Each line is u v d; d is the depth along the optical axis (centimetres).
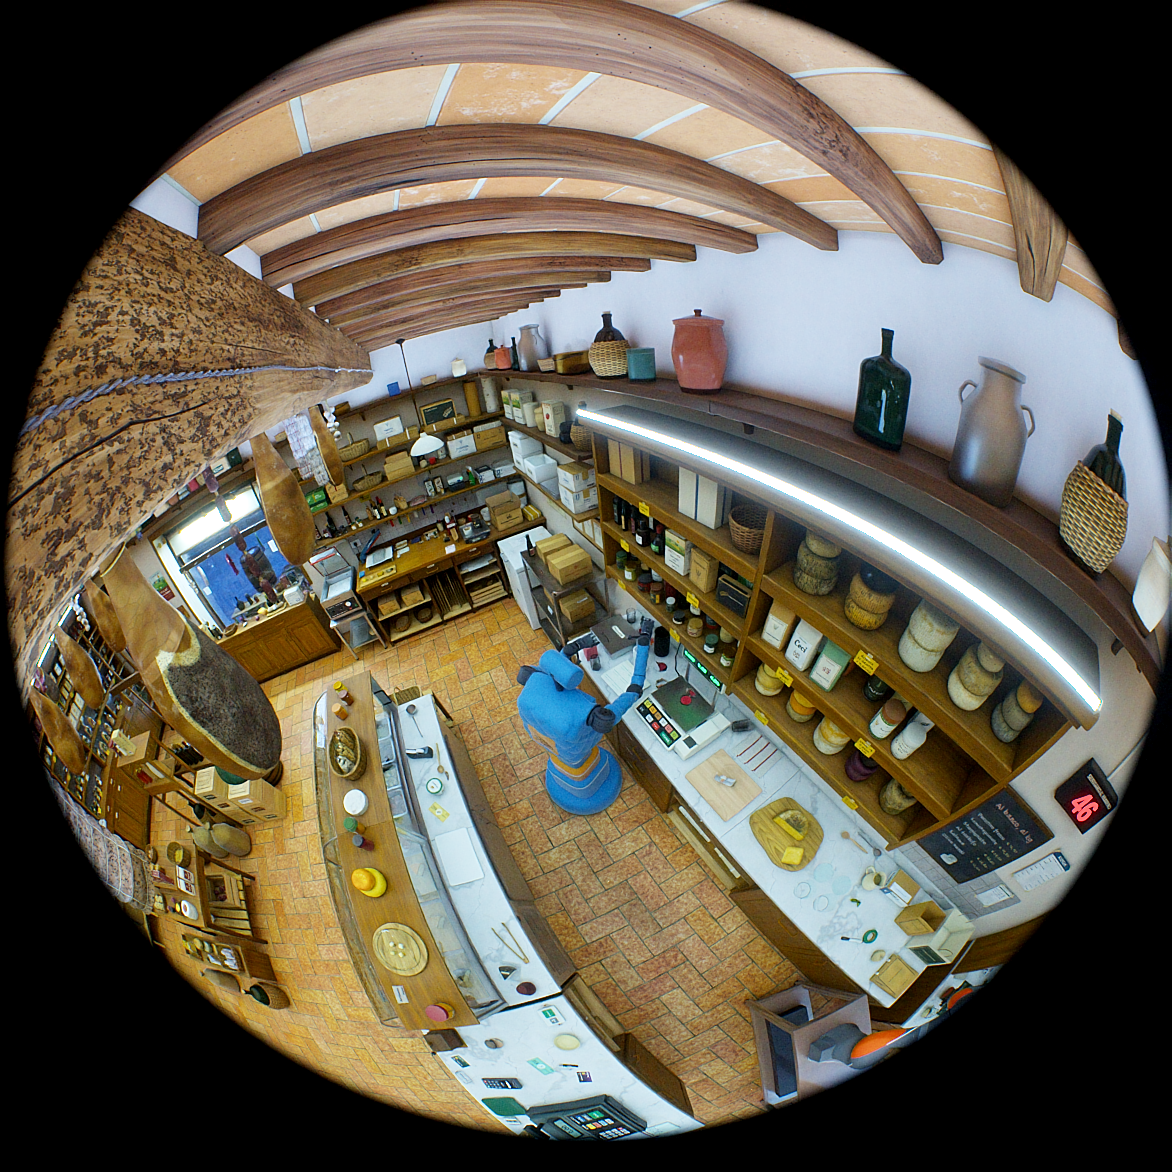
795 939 86.1
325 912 129.9
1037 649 28.6
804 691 106.8
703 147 28.1
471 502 416.2
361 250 41.7
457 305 166.4
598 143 26.8
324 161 13.6
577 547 291.0
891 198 19.5
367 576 341.2
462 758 226.3
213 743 30.1
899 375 52.3
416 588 369.8
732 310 100.8
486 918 104.9
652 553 179.8
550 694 169.1
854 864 97.0
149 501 10.9
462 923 101.2
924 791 61.1
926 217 23.3
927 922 44.8
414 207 40.4
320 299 59.2
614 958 128.1
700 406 103.8
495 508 395.5
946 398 52.8
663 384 133.3
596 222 59.5
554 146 25.3
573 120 21.7
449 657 362.1
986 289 26.4
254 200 11.6
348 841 102.1
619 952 131.8
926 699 61.9
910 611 82.0
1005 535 36.1
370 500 343.7
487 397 347.9
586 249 83.5
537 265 102.7
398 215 39.9
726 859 151.7
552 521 381.9
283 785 222.7
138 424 8.9
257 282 29.8
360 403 298.8
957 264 29.5
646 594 203.0
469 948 89.1
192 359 15.0
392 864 97.0
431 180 25.2
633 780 241.1
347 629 405.1
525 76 10.7
